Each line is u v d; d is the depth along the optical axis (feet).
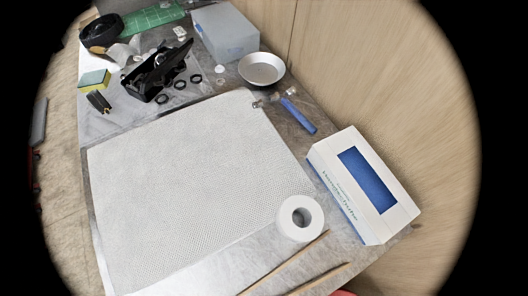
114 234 1.349
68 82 6.085
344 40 1.315
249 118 1.809
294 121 1.817
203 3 2.786
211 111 1.839
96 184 1.512
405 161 1.278
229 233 1.375
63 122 5.309
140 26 2.508
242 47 2.228
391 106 1.212
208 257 1.313
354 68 1.352
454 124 0.882
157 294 1.199
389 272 1.911
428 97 0.964
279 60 2.027
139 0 3.172
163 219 1.405
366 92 1.350
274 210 1.449
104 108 1.769
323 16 1.375
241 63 2.005
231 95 1.930
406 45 0.948
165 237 1.350
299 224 1.418
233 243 1.351
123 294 1.174
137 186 1.519
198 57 2.198
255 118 1.818
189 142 1.689
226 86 1.998
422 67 0.924
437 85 0.890
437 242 1.228
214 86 1.996
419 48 0.890
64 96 5.788
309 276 1.268
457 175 0.957
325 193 1.522
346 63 1.397
